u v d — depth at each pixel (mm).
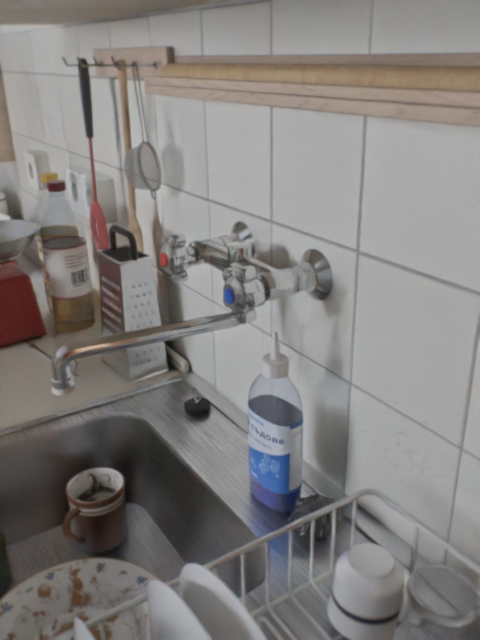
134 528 925
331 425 740
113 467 960
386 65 502
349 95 511
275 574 642
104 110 1101
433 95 441
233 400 941
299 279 668
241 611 353
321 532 670
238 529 721
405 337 601
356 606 540
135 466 956
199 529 813
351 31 568
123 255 1037
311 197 672
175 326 703
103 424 934
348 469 731
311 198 672
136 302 982
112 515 862
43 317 1278
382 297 615
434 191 531
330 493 750
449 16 479
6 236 1193
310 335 733
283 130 686
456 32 477
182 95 742
